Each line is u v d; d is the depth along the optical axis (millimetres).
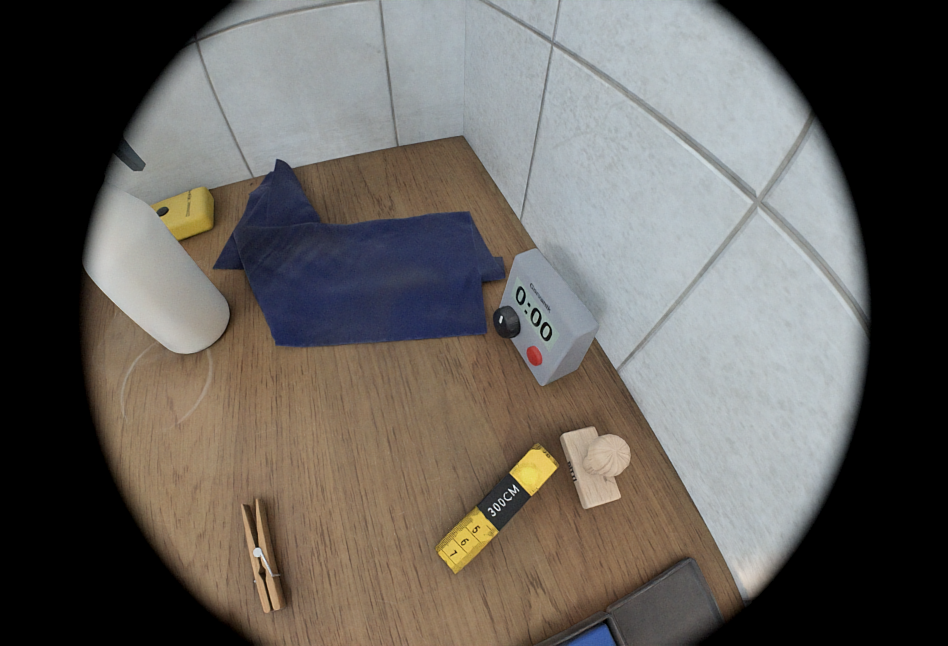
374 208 397
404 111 437
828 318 125
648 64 174
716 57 136
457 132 489
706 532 223
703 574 207
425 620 193
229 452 242
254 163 415
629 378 280
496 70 341
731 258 165
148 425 247
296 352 291
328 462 243
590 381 287
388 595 200
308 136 416
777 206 135
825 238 118
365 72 381
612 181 234
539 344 265
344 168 439
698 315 196
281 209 377
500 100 354
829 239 116
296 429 255
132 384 265
